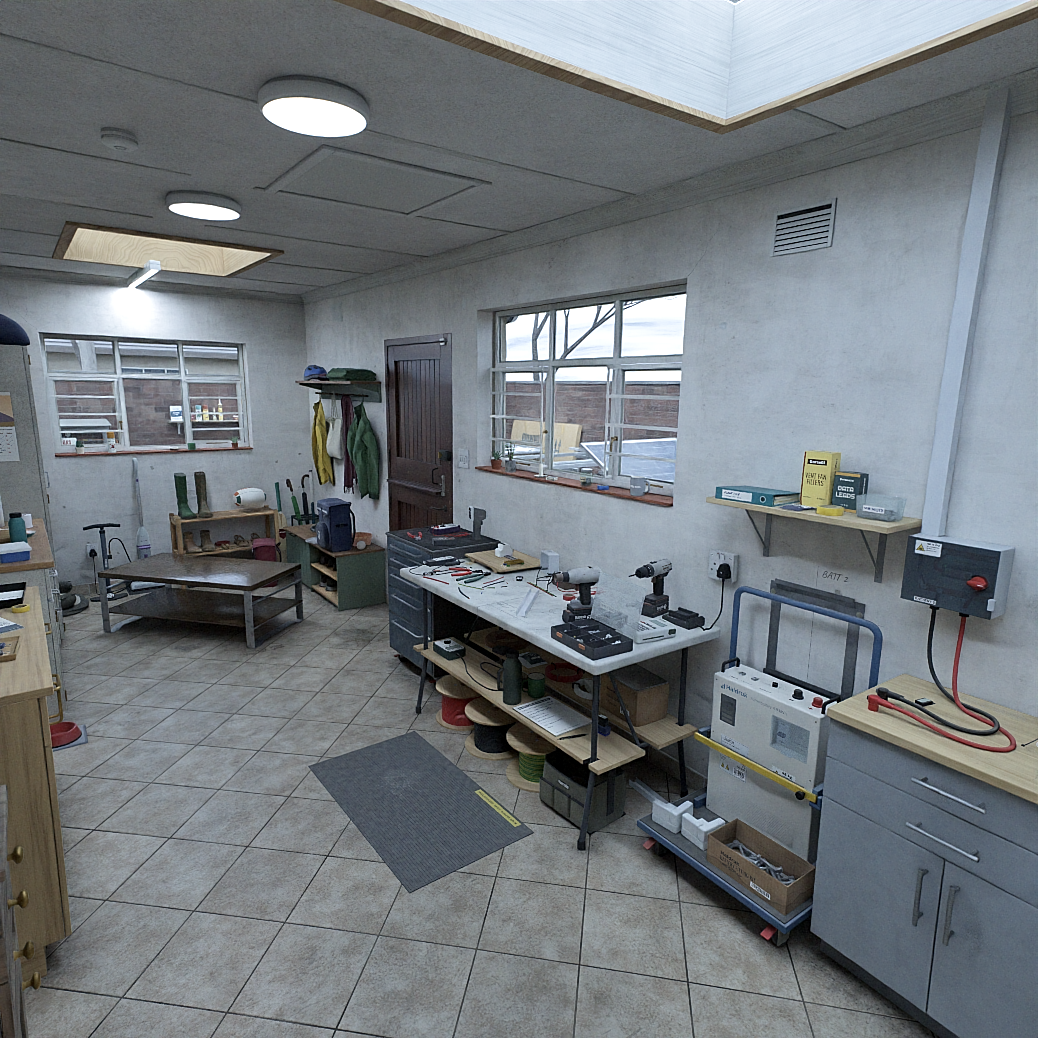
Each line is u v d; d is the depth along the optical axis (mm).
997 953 1743
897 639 2282
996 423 1993
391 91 1917
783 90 1932
